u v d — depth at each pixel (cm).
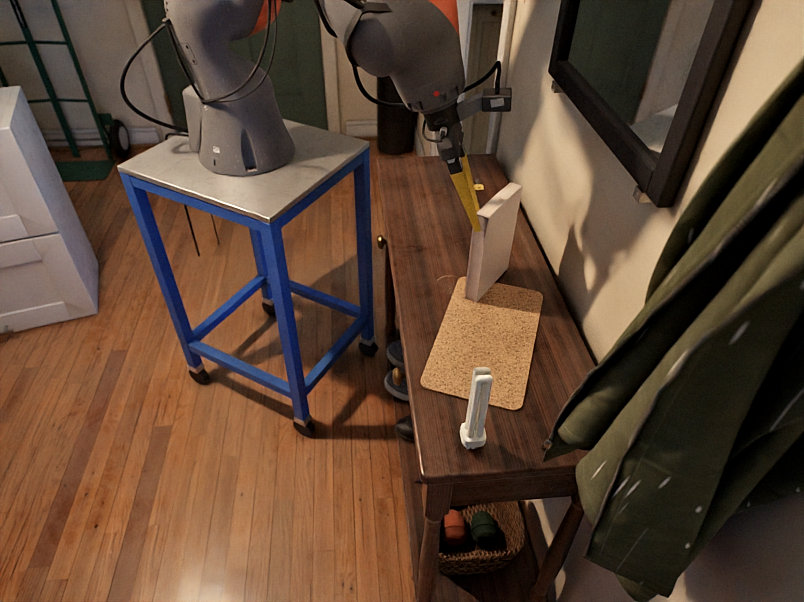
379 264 244.1
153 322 215.8
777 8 53.1
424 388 90.6
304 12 285.6
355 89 314.2
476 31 242.4
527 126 127.5
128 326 214.0
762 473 48.5
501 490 89.6
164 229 261.9
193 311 220.6
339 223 267.2
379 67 76.1
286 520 157.5
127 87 301.9
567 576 117.9
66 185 290.2
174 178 134.4
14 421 181.2
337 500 162.1
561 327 101.4
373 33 72.3
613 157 87.3
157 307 222.1
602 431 59.3
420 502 141.5
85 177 295.2
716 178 43.0
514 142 138.0
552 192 114.2
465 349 96.5
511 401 88.3
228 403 187.5
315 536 154.2
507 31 133.8
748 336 40.4
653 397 48.8
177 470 168.7
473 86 87.0
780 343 40.2
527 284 110.2
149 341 208.3
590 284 98.4
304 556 150.1
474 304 105.1
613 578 95.7
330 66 302.8
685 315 47.7
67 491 163.3
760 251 38.7
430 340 98.6
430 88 79.0
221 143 132.3
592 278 97.4
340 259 246.5
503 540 133.9
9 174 175.8
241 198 128.1
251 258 246.3
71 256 200.9
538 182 122.3
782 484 53.2
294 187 131.9
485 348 96.8
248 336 210.8
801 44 50.6
